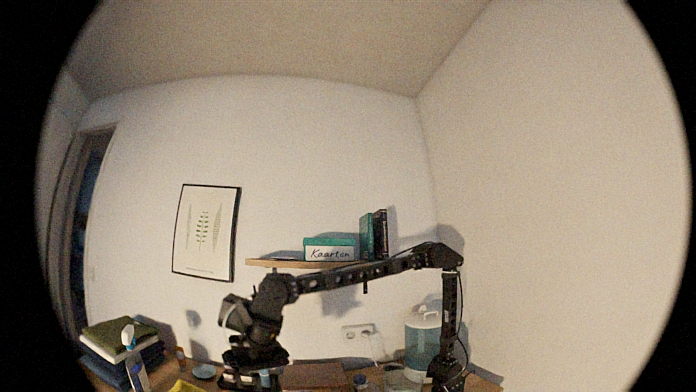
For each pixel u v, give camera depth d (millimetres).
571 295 291
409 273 882
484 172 710
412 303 839
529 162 499
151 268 501
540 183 458
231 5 481
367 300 786
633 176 147
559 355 245
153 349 281
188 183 681
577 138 315
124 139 557
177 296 521
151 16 280
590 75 217
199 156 732
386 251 713
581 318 233
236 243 694
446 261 451
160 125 679
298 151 900
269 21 640
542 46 346
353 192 922
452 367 366
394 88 1191
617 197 198
